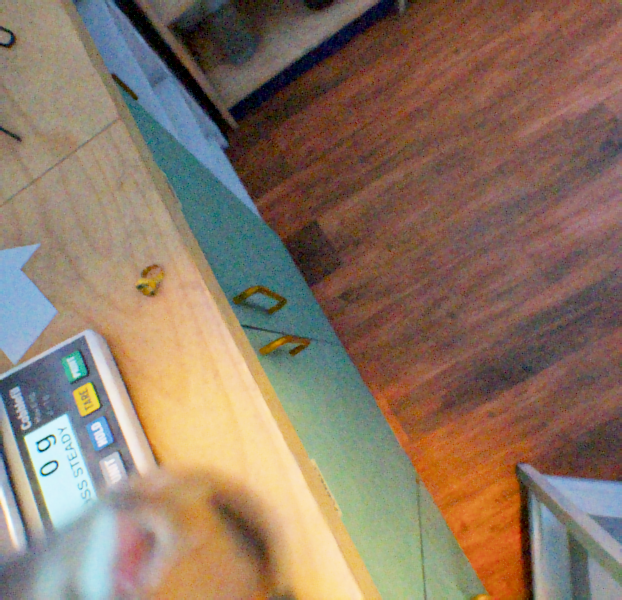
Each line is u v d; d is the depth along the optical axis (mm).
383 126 1297
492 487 1062
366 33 1366
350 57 1365
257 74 1299
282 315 654
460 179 1212
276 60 1290
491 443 1079
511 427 1074
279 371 471
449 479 1088
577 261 1101
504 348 1109
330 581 286
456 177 1215
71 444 309
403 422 1139
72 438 310
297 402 466
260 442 313
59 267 386
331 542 290
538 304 1106
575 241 1110
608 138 1133
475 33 1275
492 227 1168
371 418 868
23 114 430
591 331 1066
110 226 380
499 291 1135
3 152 428
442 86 1272
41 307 382
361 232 1257
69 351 330
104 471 301
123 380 350
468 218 1188
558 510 753
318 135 1346
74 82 420
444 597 567
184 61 1096
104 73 434
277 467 307
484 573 1035
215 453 320
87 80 416
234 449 317
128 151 389
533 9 1243
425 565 572
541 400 1067
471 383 1114
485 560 1039
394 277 1211
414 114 1279
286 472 305
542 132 1178
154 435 335
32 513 301
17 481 309
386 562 430
